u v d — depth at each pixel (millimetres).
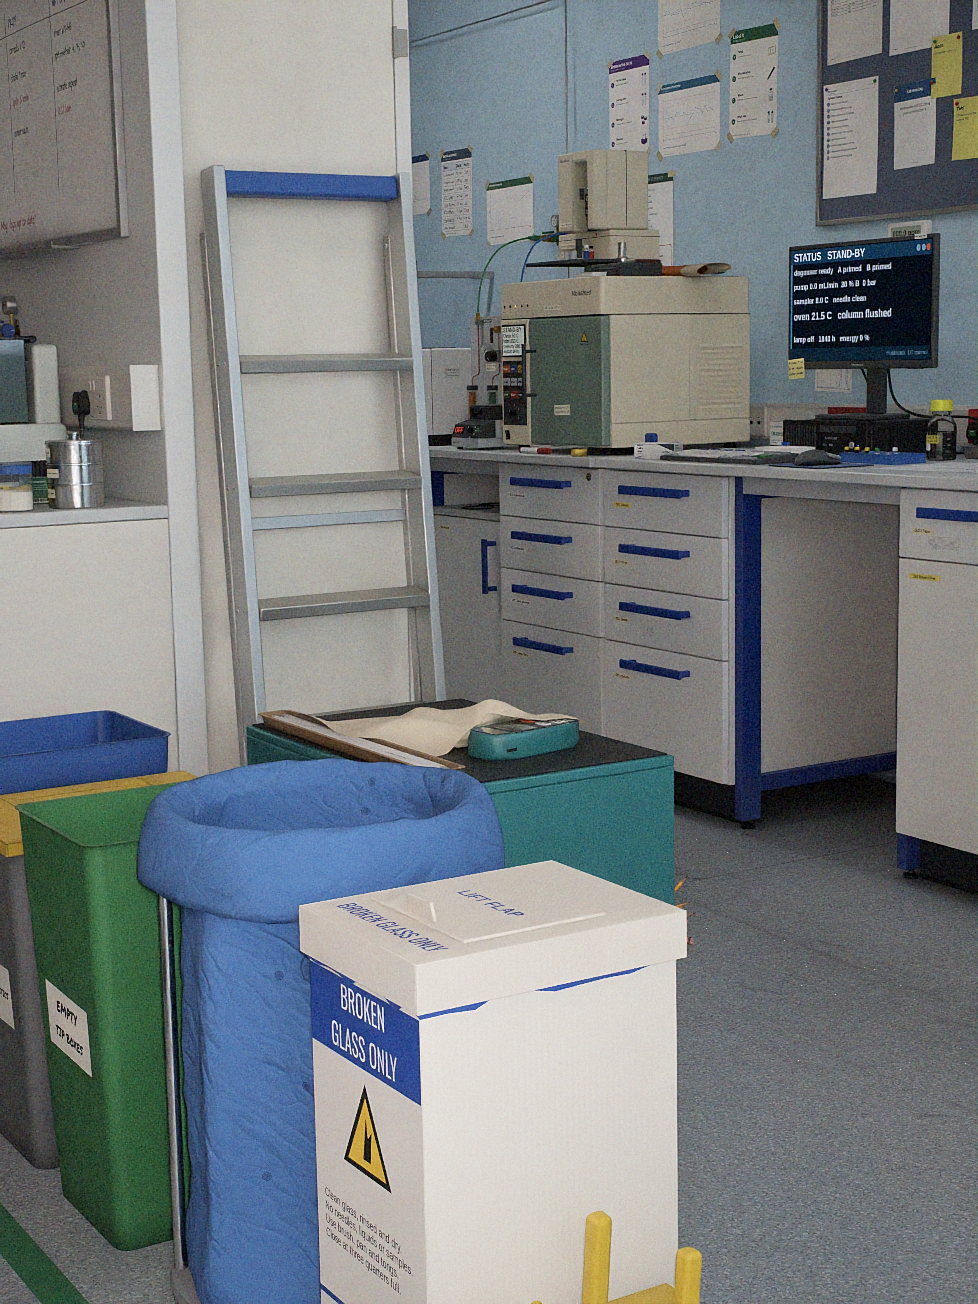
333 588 3874
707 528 4727
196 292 3649
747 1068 3187
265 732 3162
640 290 5148
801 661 4859
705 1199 2697
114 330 3796
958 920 3993
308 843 2101
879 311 4777
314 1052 2021
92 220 3805
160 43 3535
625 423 5175
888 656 5011
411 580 3872
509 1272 1904
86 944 2504
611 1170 1956
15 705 3541
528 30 6457
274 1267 2216
